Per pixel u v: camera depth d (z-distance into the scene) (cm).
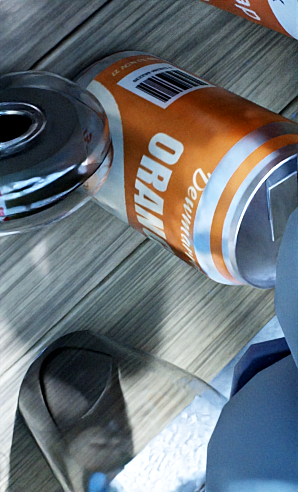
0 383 50.9
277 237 40.5
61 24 44.5
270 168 38.5
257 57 52.7
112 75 44.0
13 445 53.2
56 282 50.4
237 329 60.8
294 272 8.2
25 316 50.1
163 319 56.4
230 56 51.5
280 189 39.5
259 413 10.5
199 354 59.6
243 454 10.4
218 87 42.9
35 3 43.2
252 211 39.2
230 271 40.2
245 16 39.3
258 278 41.1
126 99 42.8
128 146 41.8
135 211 42.3
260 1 36.8
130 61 44.6
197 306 57.7
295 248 8.2
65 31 44.8
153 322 56.0
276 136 39.5
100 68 44.6
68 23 44.7
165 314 56.3
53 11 44.0
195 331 58.5
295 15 35.7
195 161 39.5
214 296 58.3
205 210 39.1
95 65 44.9
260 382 10.8
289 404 10.3
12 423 52.5
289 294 8.2
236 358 65.2
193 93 41.9
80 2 44.6
